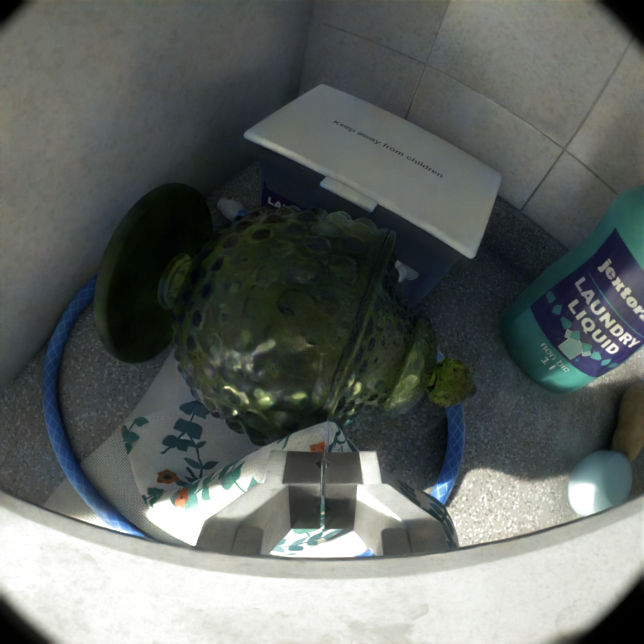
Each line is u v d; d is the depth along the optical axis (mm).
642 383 292
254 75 319
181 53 228
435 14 242
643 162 211
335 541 230
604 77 187
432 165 271
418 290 301
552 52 204
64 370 256
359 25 290
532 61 223
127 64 195
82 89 179
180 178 336
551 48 202
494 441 282
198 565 51
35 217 210
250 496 82
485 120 296
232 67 286
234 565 53
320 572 52
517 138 287
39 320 267
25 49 121
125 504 218
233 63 283
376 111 299
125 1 153
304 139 261
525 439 286
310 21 318
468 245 234
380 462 264
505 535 242
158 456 235
